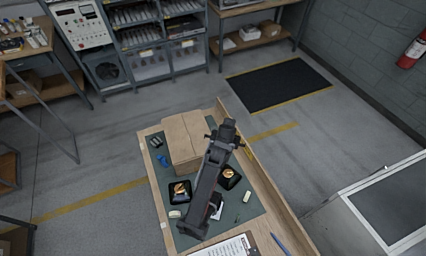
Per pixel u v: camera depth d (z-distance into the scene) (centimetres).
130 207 186.6
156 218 180.4
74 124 246.8
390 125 235.5
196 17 254.5
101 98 261.9
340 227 104.0
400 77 215.0
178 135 108.9
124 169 209.6
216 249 90.3
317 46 298.7
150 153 120.5
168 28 239.7
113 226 177.3
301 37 320.9
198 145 105.1
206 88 279.8
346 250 105.6
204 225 63.7
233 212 99.6
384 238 85.6
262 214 99.0
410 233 86.5
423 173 102.3
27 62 190.8
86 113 257.0
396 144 220.2
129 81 267.6
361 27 234.4
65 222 180.1
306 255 88.6
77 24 192.3
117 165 212.5
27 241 163.6
